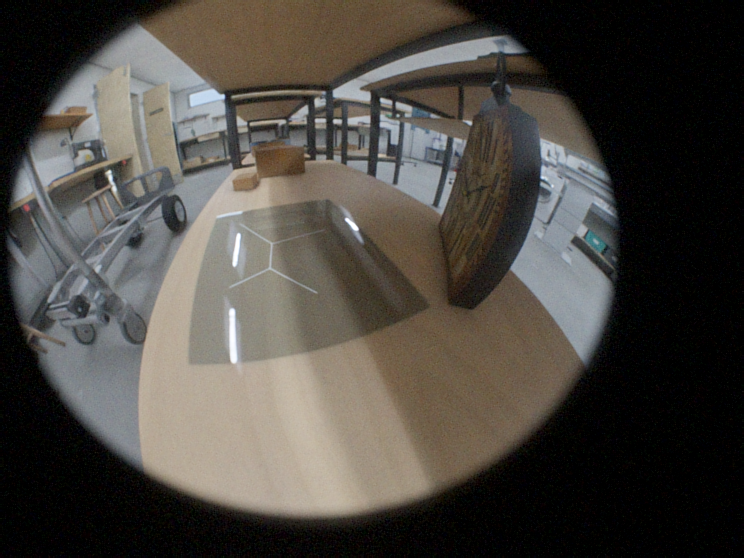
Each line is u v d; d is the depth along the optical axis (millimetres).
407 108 3391
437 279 212
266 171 664
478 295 141
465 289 148
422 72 252
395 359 130
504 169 89
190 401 83
